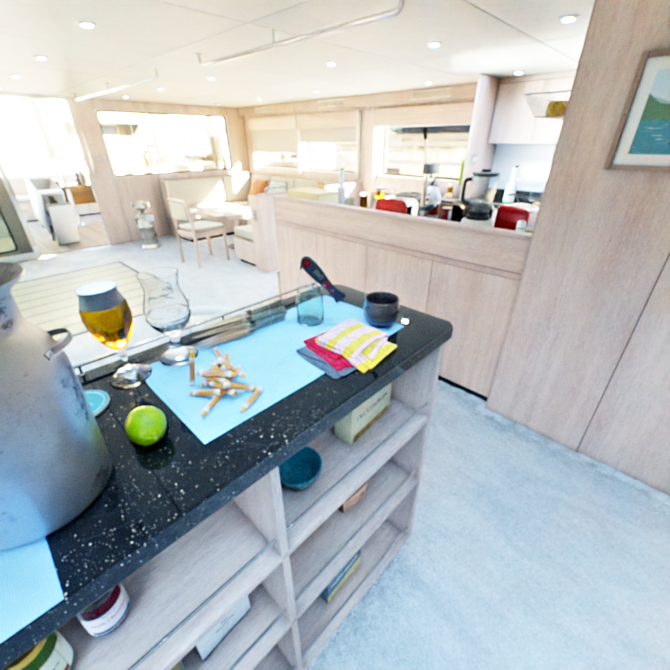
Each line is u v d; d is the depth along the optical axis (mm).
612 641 1126
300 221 2738
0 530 385
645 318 1414
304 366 737
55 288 3815
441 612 1196
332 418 628
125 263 4605
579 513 1512
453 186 4048
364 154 4729
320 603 1140
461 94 3555
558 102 1571
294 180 5696
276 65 2641
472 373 2134
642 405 1529
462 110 3642
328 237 2585
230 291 3744
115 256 4885
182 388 673
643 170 1256
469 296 1969
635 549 1379
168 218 5730
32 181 5299
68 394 408
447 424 1987
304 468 866
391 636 1138
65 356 420
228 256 4712
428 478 1670
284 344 817
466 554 1363
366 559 1259
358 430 945
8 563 394
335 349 749
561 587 1262
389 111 4200
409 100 3942
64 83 3450
